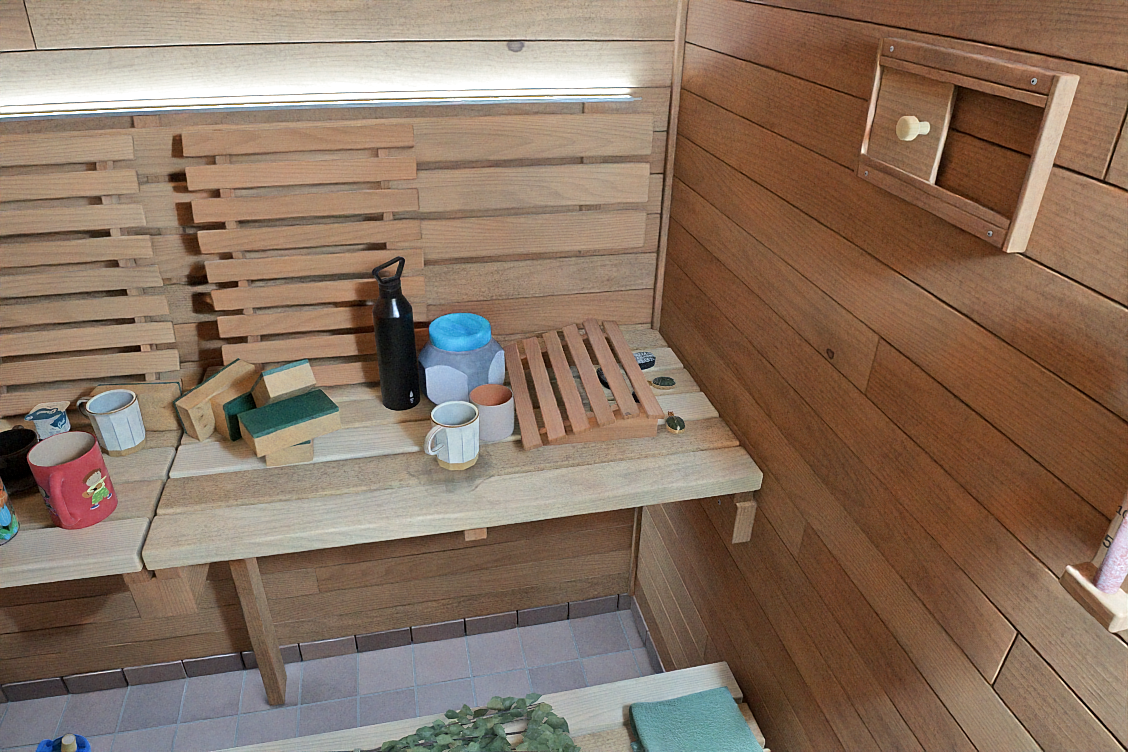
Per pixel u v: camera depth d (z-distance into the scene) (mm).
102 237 1412
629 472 1299
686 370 1616
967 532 829
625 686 1469
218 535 1134
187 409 1295
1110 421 640
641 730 1327
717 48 1332
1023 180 708
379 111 1419
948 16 779
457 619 2143
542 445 1311
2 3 1193
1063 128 656
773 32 1137
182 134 1282
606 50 1459
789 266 1164
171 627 1910
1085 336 657
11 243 1378
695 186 1493
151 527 1145
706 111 1406
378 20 1342
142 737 1845
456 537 1977
